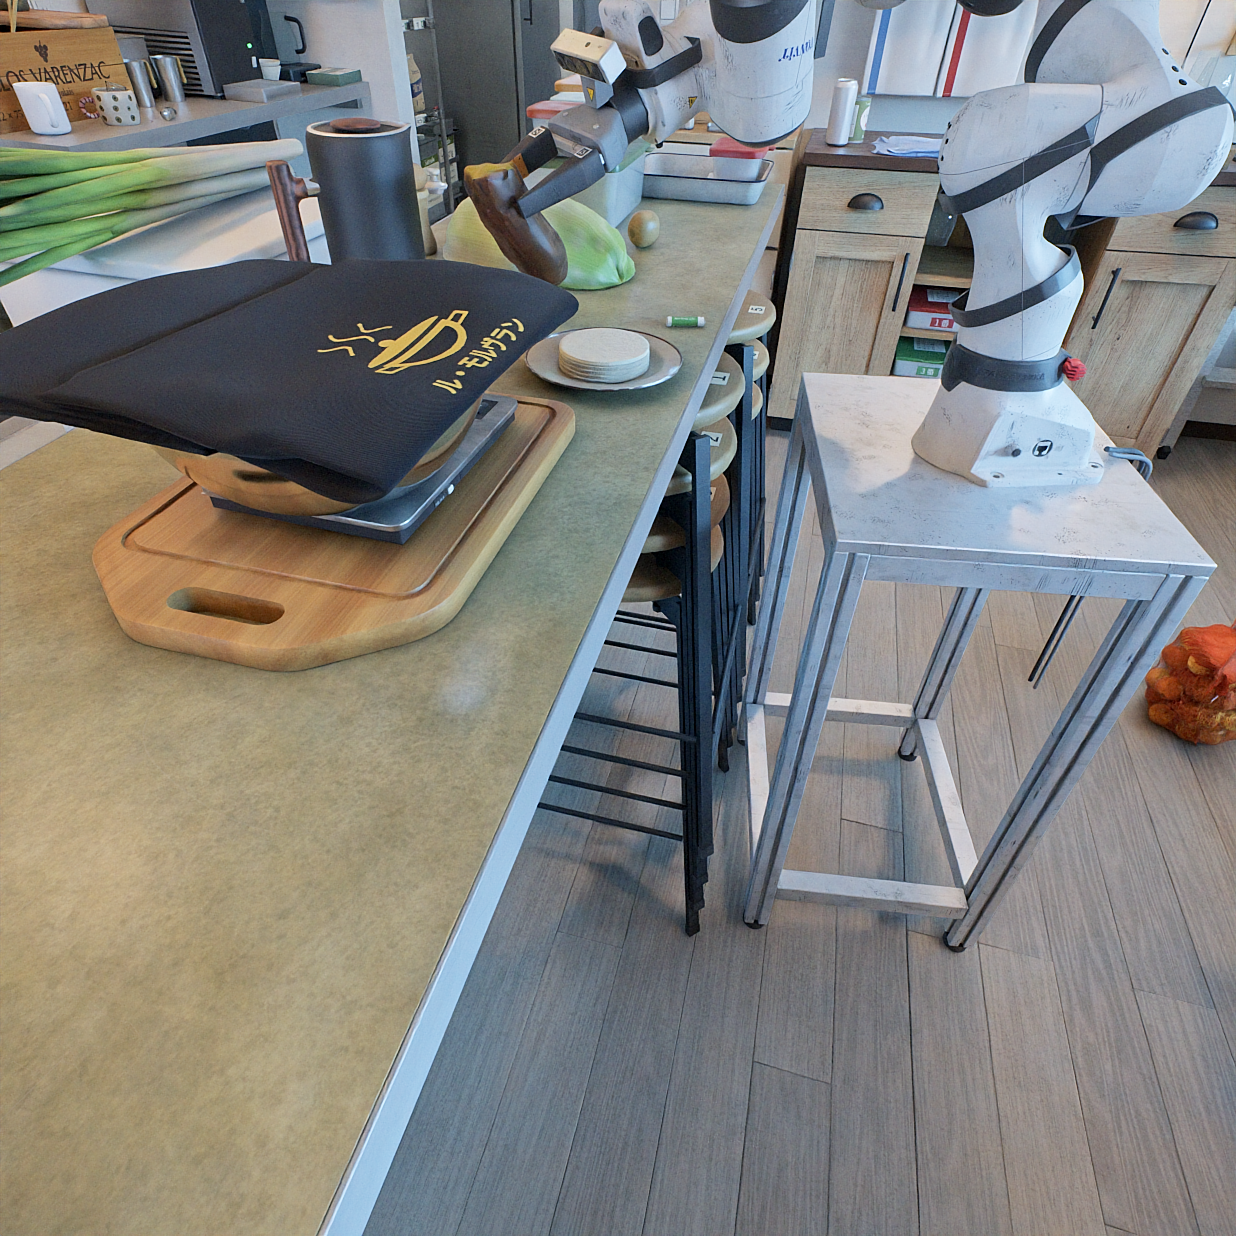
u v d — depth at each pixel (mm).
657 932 1380
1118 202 786
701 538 936
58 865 356
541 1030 1252
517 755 408
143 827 372
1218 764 1704
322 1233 257
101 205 849
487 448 612
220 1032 303
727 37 739
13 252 784
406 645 472
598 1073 1207
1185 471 2690
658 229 1128
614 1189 1097
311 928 334
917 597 2132
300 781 393
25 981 317
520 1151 1129
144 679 447
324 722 424
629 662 1912
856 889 1300
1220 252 2182
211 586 481
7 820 374
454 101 4133
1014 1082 1213
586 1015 1271
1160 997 1318
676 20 816
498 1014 1270
